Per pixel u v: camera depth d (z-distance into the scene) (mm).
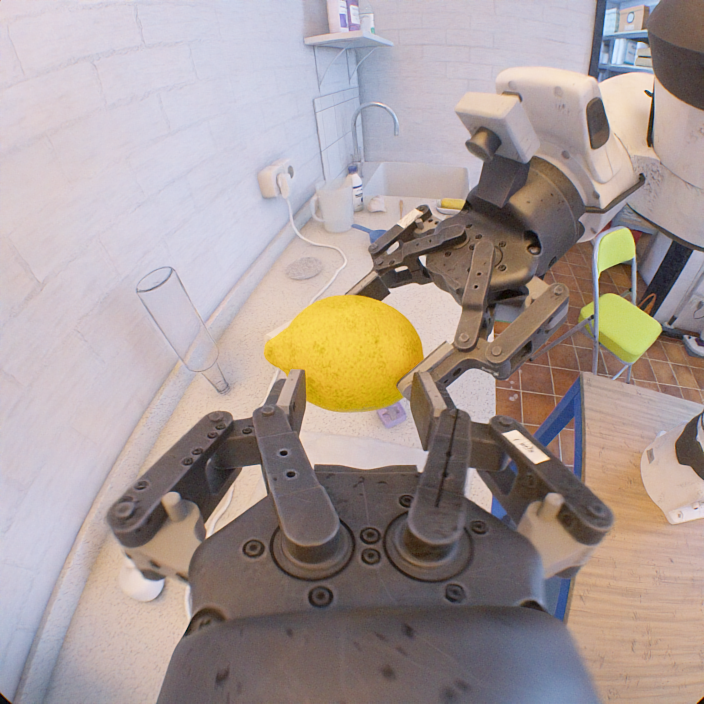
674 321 1581
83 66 234
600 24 704
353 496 77
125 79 305
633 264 1183
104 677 224
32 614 223
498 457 105
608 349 1149
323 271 804
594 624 269
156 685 234
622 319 1175
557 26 801
